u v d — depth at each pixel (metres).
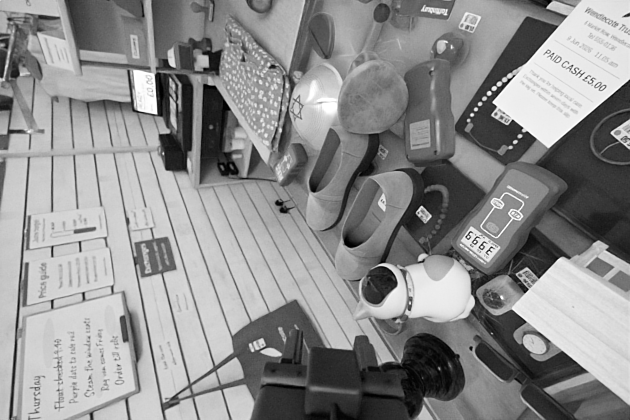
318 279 1.584
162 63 1.509
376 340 1.426
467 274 0.371
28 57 1.659
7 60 1.632
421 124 0.376
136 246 1.408
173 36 1.105
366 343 0.245
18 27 1.942
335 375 0.170
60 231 1.353
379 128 0.400
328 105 0.536
